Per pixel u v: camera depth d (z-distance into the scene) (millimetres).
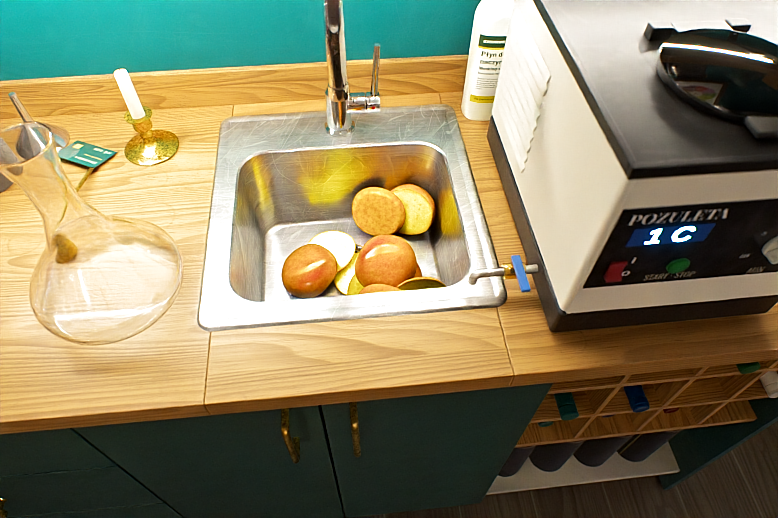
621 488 1475
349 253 971
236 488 1039
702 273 614
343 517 1322
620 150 486
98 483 936
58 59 904
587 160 554
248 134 944
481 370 682
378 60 856
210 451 866
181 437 807
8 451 784
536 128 689
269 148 923
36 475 874
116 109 977
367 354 694
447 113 982
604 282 607
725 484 1482
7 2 822
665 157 477
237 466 937
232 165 897
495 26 831
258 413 765
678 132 498
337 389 665
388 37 938
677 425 1093
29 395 656
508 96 786
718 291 655
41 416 640
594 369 690
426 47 960
